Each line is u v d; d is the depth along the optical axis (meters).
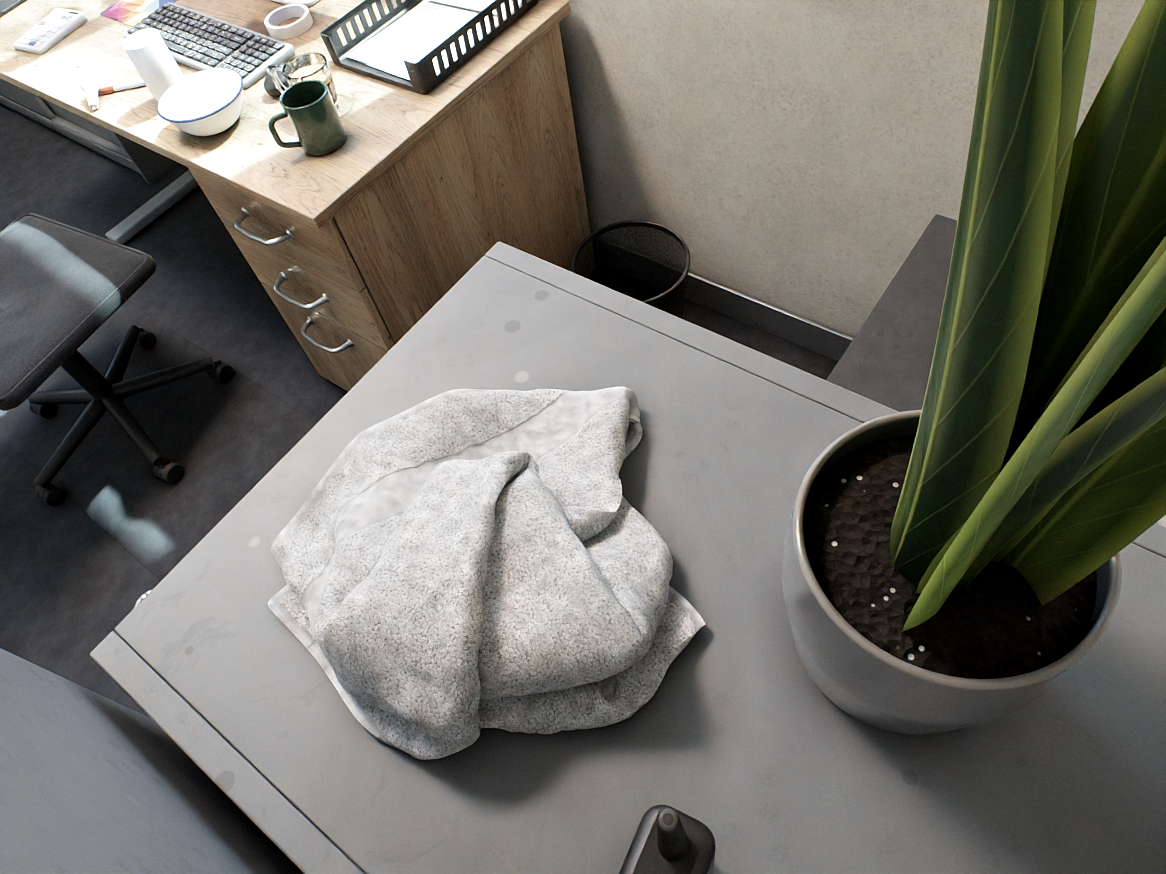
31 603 1.785
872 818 0.432
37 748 0.389
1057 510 0.330
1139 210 0.192
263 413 2.009
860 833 0.429
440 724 0.445
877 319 1.091
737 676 0.485
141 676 0.540
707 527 0.545
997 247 0.194
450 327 0.684
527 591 0.470
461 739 0.451
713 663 0.492
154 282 2.362
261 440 1.961
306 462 0.624
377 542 0.517
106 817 0.376
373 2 1.529
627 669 0.488
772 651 0.491
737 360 0.622
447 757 0.482
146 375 1.993
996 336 0.218
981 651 0.358
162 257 2.424
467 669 0.443
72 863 0.307
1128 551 0.494
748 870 0.426
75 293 1.658
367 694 0.466
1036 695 0.360
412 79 1.396
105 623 1.730
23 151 2.898
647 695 0.477
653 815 0.345
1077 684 0.455
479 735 0.487
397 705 0.455
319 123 1.302
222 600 0.564
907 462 0.417
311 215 1.264
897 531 0.370
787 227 1.655
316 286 1.543
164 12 1.700
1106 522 0.309
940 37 1.186
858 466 0.421
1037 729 0.445
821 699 0.471
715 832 0.439
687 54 1.487
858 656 0.362
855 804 0.437
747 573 0.522
